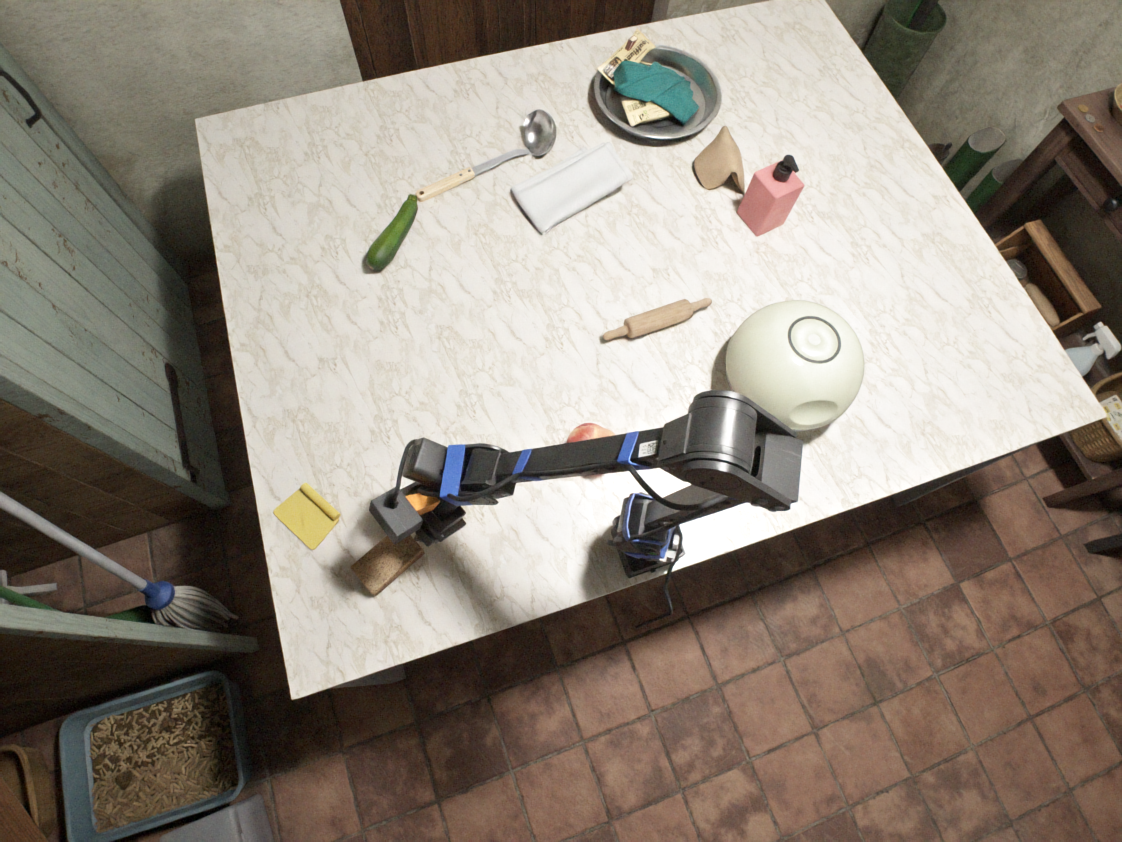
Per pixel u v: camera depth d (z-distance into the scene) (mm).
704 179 1426
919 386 1279
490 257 1351
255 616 1782
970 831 1648
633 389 1253
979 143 2116
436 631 1078
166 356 1776
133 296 1685
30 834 805
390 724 1696
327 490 1158
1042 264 1985
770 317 1132
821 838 1633
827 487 1195
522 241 1369
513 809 1634
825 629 1825
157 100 1633
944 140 2310
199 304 2132
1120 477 1713
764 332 1119
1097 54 1730
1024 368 1303
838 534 1927
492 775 1661
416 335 1278
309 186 1403
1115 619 1862
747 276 1358
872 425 1244
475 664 1759
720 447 599
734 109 1531
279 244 1345
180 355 1881
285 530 1129
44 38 1405
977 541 1934
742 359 1139
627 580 1120
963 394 1276
